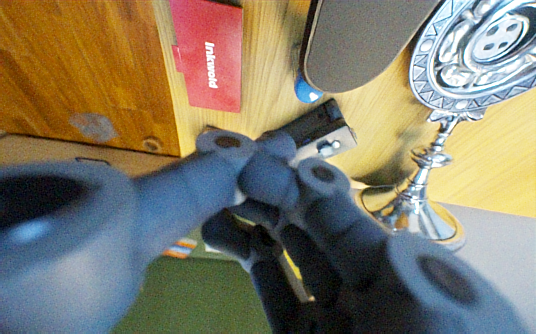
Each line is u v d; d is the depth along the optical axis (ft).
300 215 0.181
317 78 0.486
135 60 3.097
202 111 0.860
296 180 0.172
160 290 4.211
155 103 3.527
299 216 0.182
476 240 1.861
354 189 3.631
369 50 0.429
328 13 0.369
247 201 0.220
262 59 0.715
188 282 4.340
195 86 0.730
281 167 0.176
